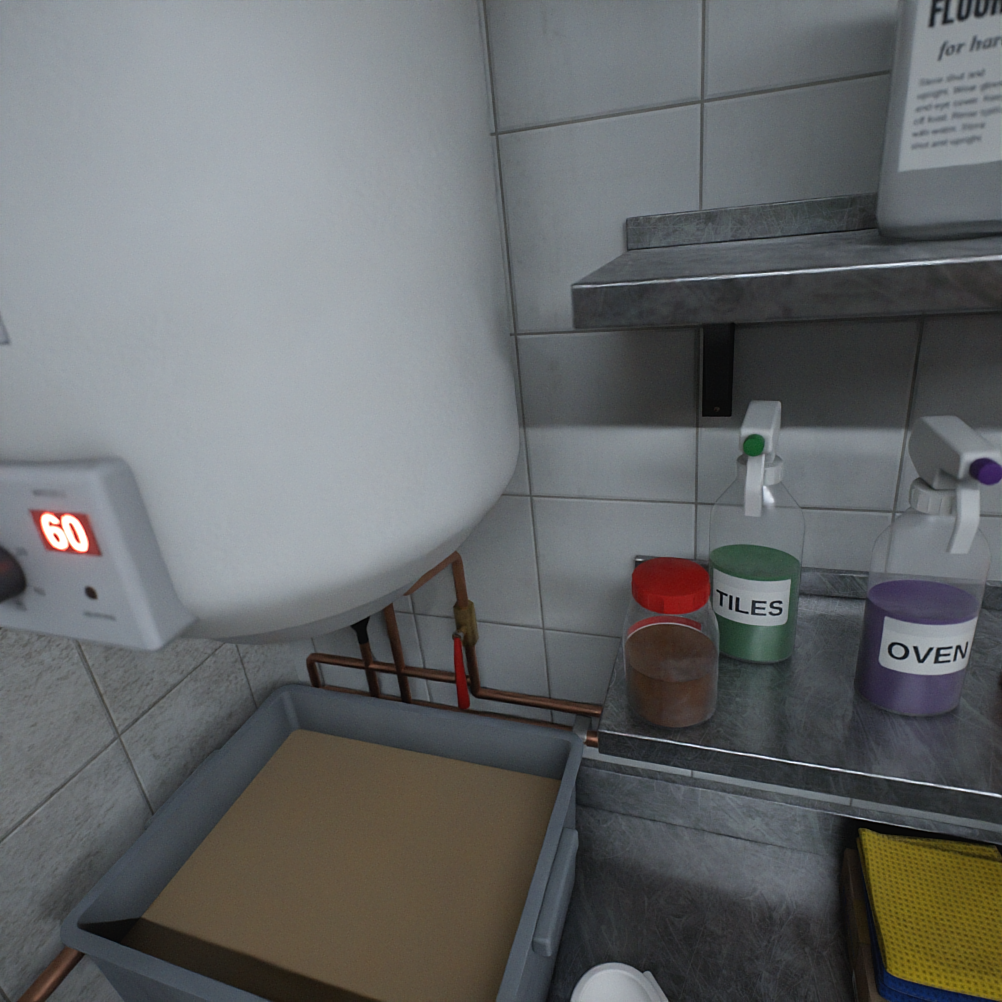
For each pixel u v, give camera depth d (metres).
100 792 0.740
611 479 0.751
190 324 0.335
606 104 0.602
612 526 0.775
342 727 0.904
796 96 0.554
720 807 0.869
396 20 0.352
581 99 0.607
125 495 0.354
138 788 0.789
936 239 0.426
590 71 0.596
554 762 0.797
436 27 0.380
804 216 0.573
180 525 0.372
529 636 0.885
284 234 0.338
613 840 0.897
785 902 0.795
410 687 1.002
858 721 0.541
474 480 0.472
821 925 0.766
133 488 0.359
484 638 0.913
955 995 0.598
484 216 0.457
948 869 0.687
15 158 0.298
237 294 0.337
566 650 0.873
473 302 0.446
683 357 0.670
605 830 0.912
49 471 0.347
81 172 0.302
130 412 0.346
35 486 0.351
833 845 0.833
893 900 0.663
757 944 0.754
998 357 0.581
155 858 0.713
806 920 0.773
